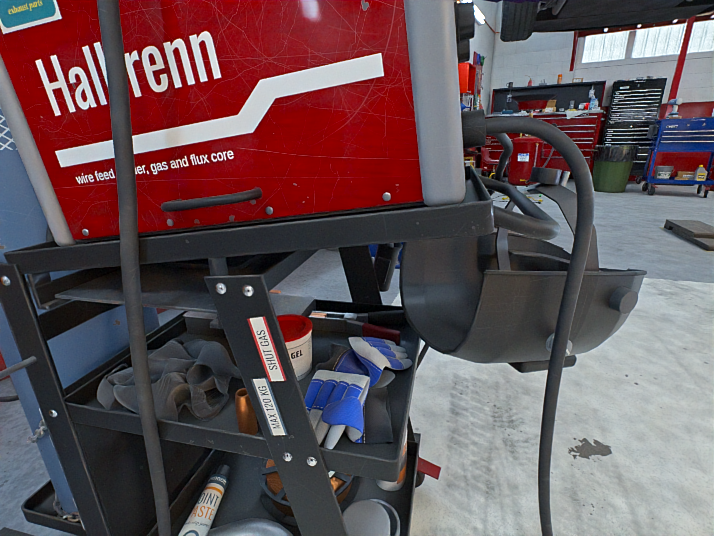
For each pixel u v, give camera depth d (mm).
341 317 678
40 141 392
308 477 396
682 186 5683
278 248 318
